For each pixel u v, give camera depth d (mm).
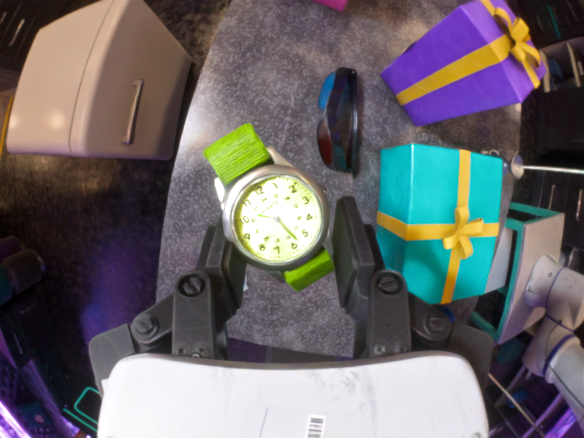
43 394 813
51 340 1132
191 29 969
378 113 359
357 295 84
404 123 363
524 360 466
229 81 341
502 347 1183
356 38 339
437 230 284
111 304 1151
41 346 929
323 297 397
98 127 490
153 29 583
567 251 1024
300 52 340
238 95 346
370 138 364
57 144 433
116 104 543
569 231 777
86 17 375
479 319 791
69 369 1230
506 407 909
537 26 826
